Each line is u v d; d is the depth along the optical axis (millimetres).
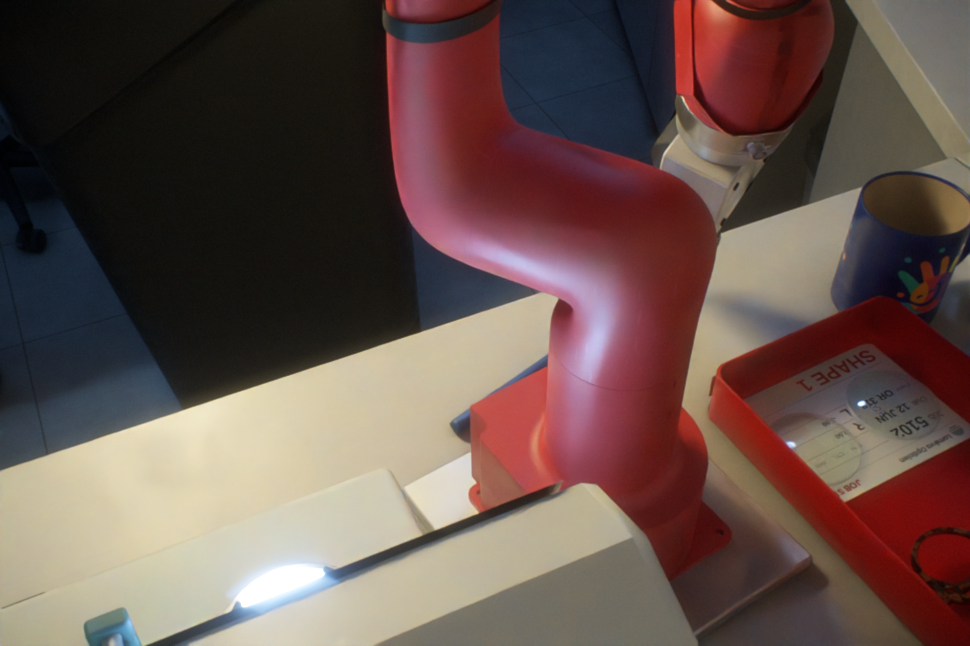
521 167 538
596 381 572
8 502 758
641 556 315
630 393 574
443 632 298
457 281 2257
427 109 525
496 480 681
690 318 549
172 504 753
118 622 556
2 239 2384
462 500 734
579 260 525
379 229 1715
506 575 310
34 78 1397
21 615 610
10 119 1456
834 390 806
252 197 1617
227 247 1680
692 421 683
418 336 867
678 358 569
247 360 1877
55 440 1967
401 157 546
